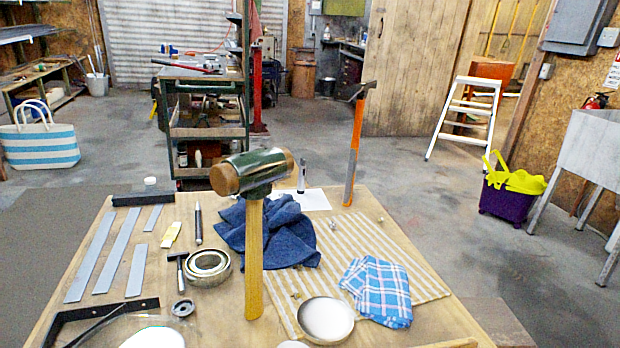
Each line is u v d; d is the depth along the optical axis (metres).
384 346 0.589
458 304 0.688
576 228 2.536
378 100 3.938
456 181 3.150
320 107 5.197
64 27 4.923
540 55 2.894
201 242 0.797
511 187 2.401
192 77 2.232
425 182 3.086
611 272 1.959
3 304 1.610
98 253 0.746
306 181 2.945
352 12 5.395
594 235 2.488
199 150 2.533
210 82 2.277
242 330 0.598
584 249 2.323
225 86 2.232
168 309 0.628
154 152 3.276
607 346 1.632
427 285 0.723
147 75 5.372
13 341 1.448
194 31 5.258
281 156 0.511
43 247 1.974
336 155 3.520
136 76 5.342
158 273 0.708
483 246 2.271
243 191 0.480
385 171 3.243
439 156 3.689
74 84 4.981
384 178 3.104
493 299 1.134
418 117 4.125
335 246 0.820
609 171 1.906
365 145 3.842
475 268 2.065
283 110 4.908
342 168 3.239
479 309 1.091
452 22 3.709
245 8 2.135
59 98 4.367
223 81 2.291
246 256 0.561
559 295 1.911
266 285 0.691
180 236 0.822
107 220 0.856
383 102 3.960
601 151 1.936
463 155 3.763
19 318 1.546
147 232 0.828
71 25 4.930
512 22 6.305
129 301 0.607
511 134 3.202
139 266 0.718
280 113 4.760
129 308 0.613
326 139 3.934
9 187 2.536
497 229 2.469
